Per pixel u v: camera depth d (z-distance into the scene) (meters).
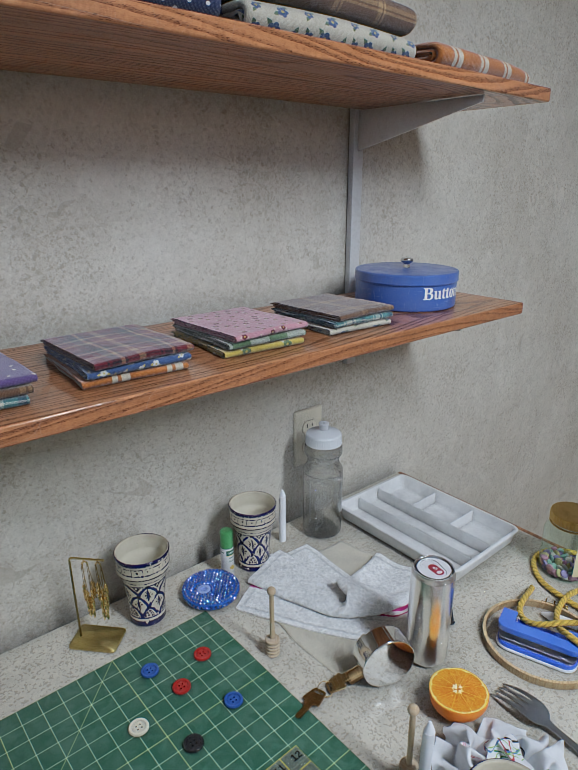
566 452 1.967
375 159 1.035
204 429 0.944
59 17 0.429
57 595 0.847
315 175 0.957
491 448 1.605
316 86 0.737
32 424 0.486
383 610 0.851
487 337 1.439
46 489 0.794
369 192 1.047
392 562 0.972
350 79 0.688
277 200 0.920
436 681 0.711
